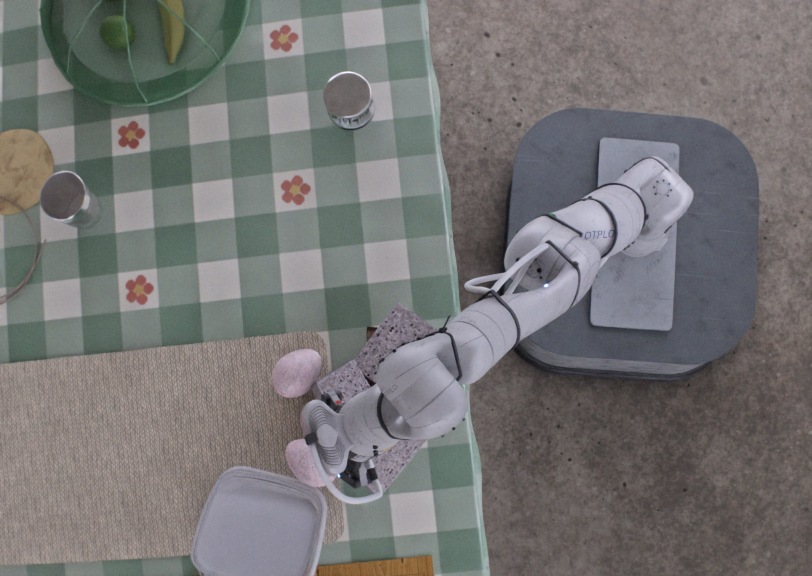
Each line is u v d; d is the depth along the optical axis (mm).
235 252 1712
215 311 1701
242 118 1743
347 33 1755
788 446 2360
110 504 1663
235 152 1736
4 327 1715
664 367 2208
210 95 1752
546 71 2508
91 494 1667
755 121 2467
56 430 1684
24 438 1684
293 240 1711
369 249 1703
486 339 1321
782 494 2345
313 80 1746
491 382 2414
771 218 2434
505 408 2404
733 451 2365
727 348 2101
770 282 2413
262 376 1680
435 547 1633
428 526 1638
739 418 2374
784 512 2339
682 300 2119
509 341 1357
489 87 2509
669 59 2498
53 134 1757
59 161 1750
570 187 2161
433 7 2544
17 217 1740
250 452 1664
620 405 2392
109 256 1722
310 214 1715
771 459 2358
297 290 1699
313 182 1722
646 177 1806
